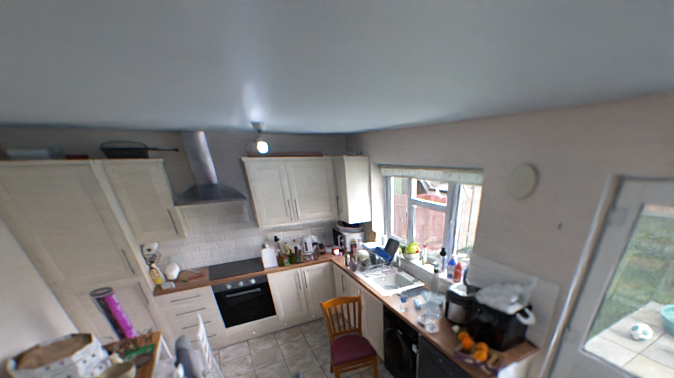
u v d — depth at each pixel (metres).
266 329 3.644
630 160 1.291
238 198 2.901
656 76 0.893
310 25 0.520
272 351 3.348
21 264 2.151
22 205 2.117
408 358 2.426
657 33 0.568
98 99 1.181
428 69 0.798
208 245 3.355
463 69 0.801
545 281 1.796
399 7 0.458
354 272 3.188
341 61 0.723
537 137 1.617
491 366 1.683
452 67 0.781
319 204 3.547
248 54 0.667
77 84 0.932
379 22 0.510
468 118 1.935
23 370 1.652
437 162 2.360
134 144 2.692
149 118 1.797
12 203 2.085
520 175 1.726
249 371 3.042
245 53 0.660
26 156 2.266
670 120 1.151
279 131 2.888
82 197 2.264
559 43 0.616
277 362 3.171
